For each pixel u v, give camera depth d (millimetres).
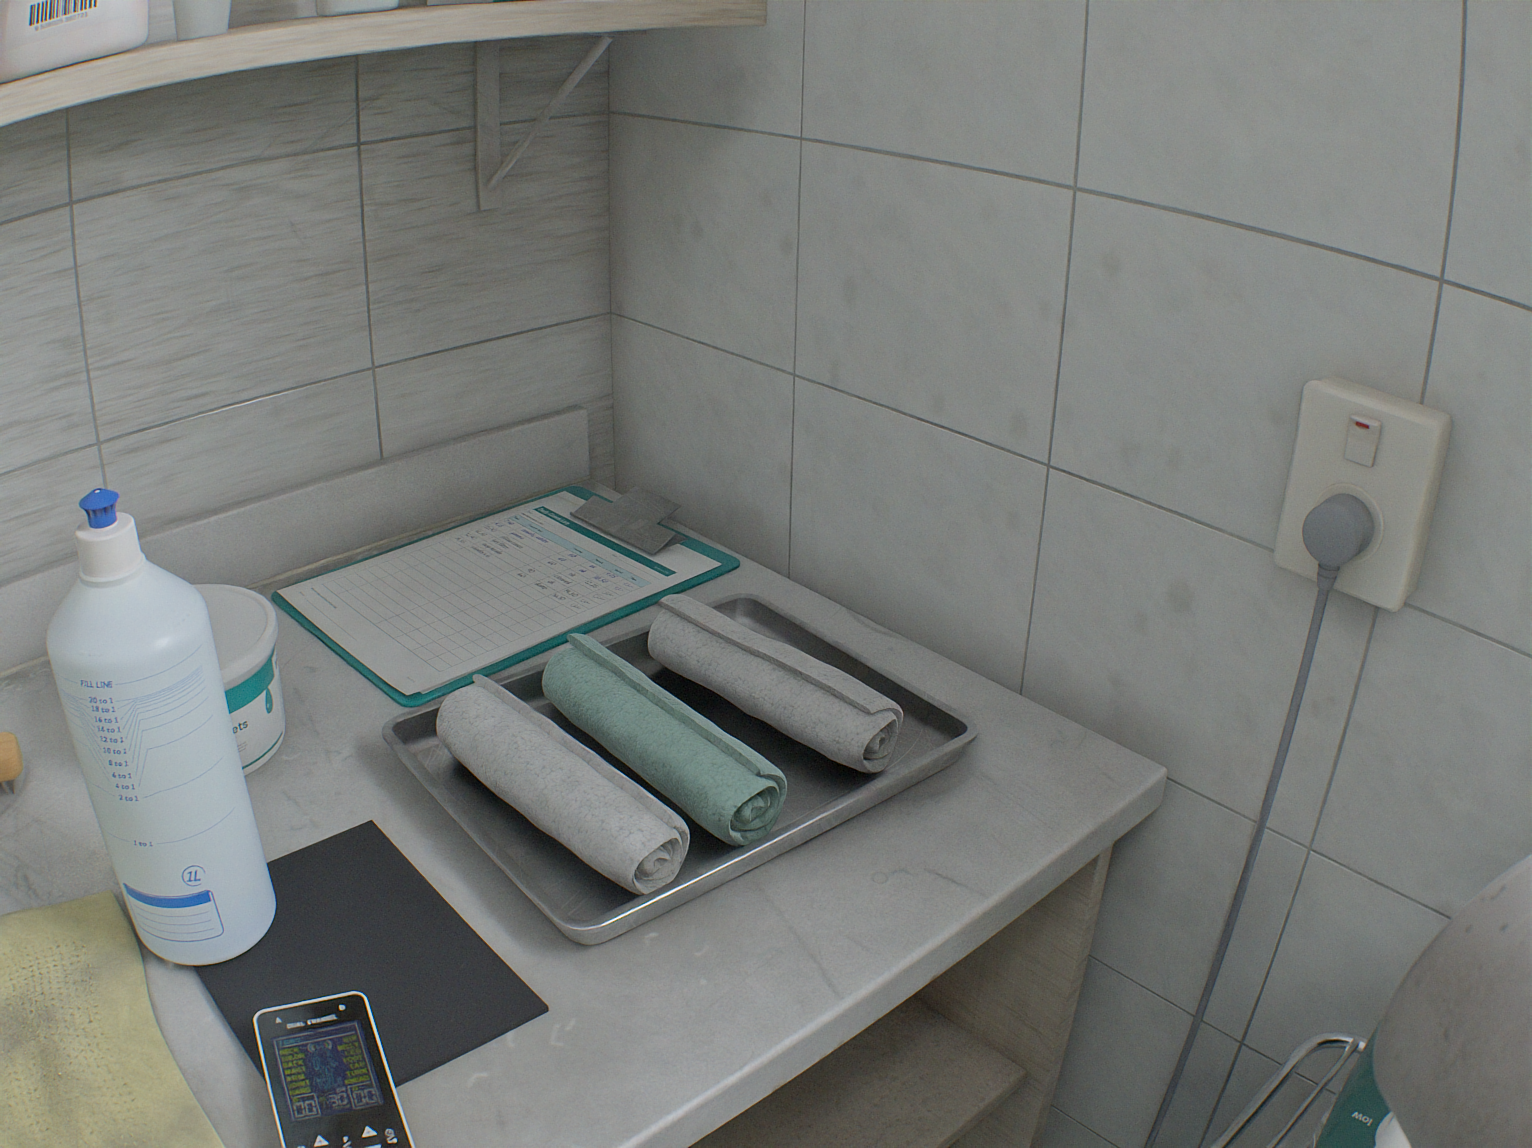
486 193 1036
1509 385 600
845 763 772
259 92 864
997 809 762
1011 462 881
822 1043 609
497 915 662
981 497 911
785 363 1023
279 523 993
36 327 798
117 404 870
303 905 649
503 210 1060
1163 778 799
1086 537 851
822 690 787
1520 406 598
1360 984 770
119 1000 560
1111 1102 982
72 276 807
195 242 873
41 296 793
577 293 1146
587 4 765
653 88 1044
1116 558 837
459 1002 594
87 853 672
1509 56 536
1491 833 672
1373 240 638
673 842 673
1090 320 797
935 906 681
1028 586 902
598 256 1148
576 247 1127
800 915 673
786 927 664
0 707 803
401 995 595
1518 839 657
